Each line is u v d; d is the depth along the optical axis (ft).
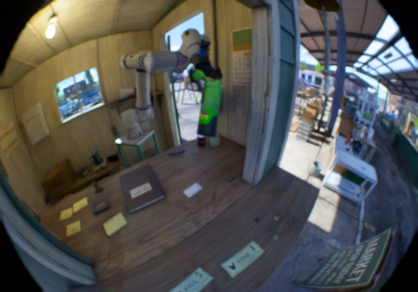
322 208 4.298
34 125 2.071
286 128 2.290
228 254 1.292
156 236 1.482
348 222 3.233
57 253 0.400
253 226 1.596
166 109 6.258
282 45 1.272
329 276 1.236
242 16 1.789
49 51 1.404
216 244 1.418
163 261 1.191
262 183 2.255
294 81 1.811
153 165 2.783
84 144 4.630
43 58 1.382
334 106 8.389
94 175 4.491
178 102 19.968
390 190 3.049
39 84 1.857
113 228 1.435
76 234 1.157
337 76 6.919
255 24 1.084
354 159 4.216
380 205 2.851
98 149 5.247
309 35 15.616
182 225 1.654
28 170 1.870
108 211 1.716
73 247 0.934
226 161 2.832
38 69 1.472
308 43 21.595
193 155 3.055
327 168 6.343
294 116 13.834
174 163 2.831
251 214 1.763
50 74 2.168
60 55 2.154
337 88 7.400
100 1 1.143
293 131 10.331
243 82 2.567
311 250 2.951
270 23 0.959
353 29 6.943
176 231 1.571
